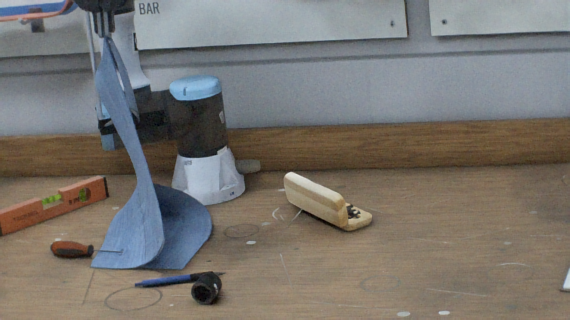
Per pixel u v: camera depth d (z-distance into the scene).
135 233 2.252
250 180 2.549
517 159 2.475
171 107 2.414
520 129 2.455
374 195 2.413
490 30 2.407
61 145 2.658
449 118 2.498
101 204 2.512
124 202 2.509
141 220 2.239
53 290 2.169
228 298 2.077
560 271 2.039
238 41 2.512
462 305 1.970
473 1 2.396
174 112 2.413
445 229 2.238
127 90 2.160
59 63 2.624
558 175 2.408
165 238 2.319
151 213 2.188
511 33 2.421
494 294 1.992
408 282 2.063
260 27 2.494
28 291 2.174
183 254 2.246
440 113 2.498
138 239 2.239
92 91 2.628
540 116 2.460
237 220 2.370
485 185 2.401
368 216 2.288
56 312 2.089
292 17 2.475
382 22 2.443
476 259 2.114
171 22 2.526
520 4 2.380
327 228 2.295
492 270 2.070
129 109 2.138
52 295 2.151
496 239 2.177
